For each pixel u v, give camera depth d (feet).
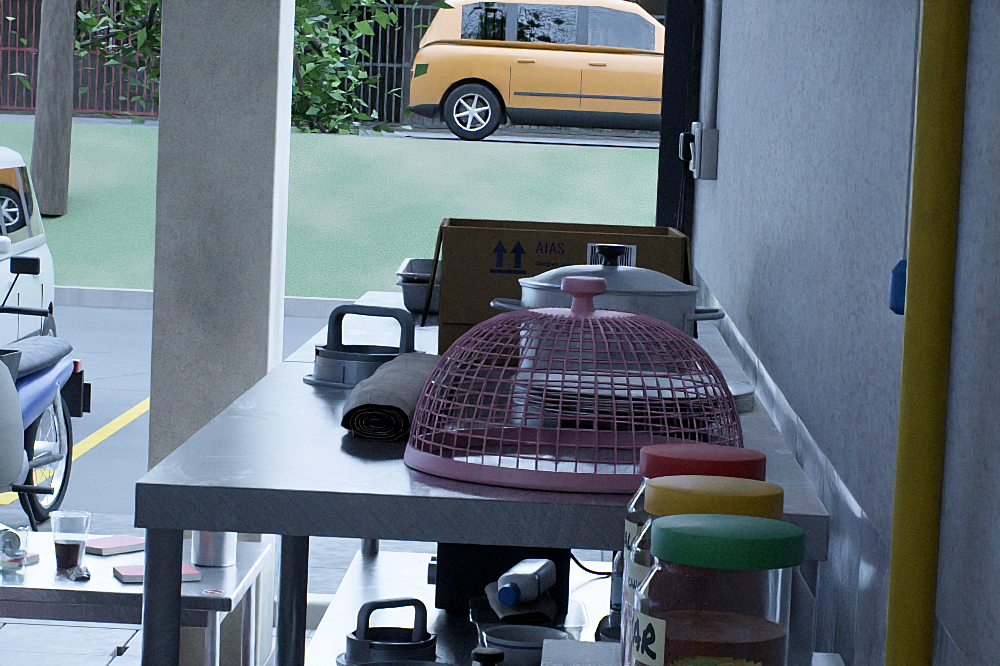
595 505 6.908
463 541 6.928
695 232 16.681
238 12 24.656
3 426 32.946
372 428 8.040
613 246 9.680
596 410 7.126
